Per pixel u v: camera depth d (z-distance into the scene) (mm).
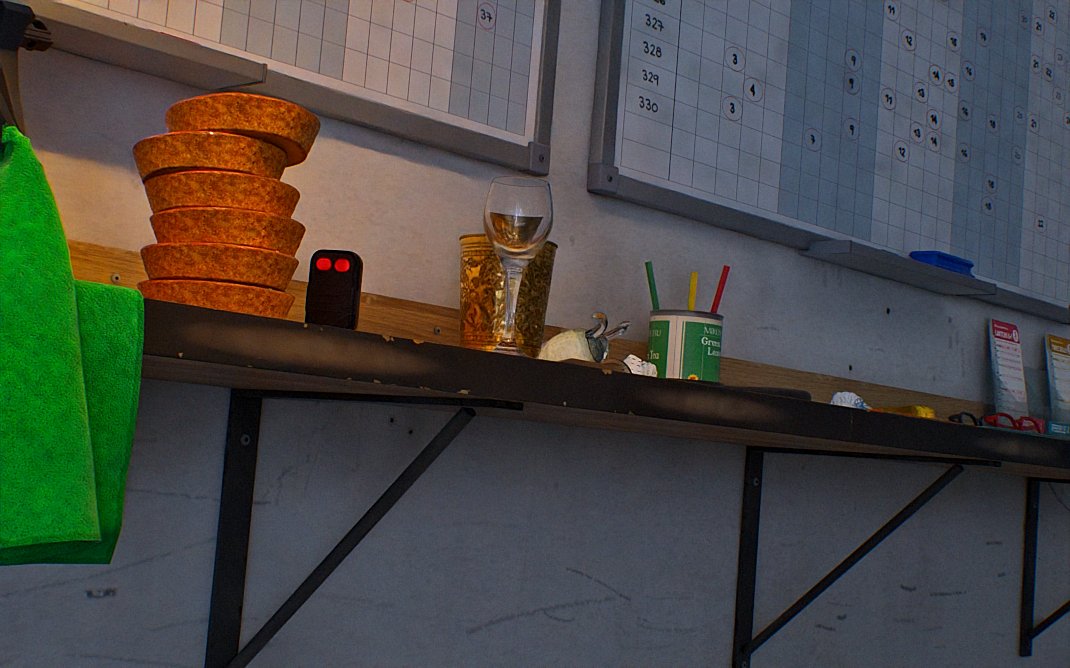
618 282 1707
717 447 1838
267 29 1340
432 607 1500
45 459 764
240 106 957
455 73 1504
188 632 1297
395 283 1468
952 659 2252
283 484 1370
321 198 1403
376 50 1430
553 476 1628
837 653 2027
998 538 2358
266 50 1339
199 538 1306
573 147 1654
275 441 1364
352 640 1427
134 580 1260
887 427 1416
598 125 1665
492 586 1561
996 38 2328
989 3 2312
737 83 1844
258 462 1351
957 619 2263
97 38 1164
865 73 2055
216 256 939
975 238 2275
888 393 2090
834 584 2023
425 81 1475
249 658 1288
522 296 1344
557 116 1636
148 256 960
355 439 1431
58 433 770
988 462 1667
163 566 1280
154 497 1274
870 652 2087
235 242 955
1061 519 2519
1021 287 2383
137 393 835
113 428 827
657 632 1754
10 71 835
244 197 962
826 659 2008
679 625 1783
